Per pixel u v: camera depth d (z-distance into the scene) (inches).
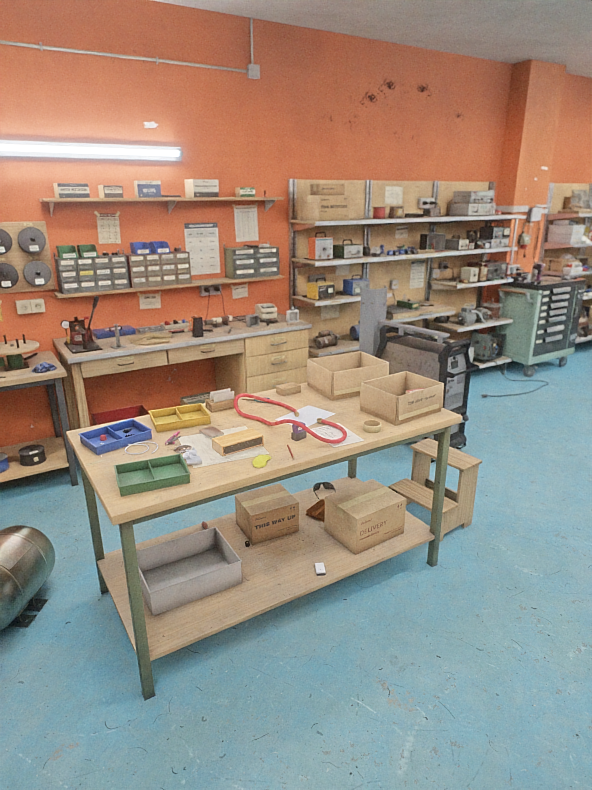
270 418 98.64
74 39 132.33
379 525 103.71
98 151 139.29
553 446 163.19
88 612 98.89
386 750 73.92
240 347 155.27
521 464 152.38
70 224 143.75
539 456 156.99
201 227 162.22
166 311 164.39
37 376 128.61
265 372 161.95
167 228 157.30
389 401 94.75
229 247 168.95
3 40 124.80
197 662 88.11
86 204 144.36
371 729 76.85
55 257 142.91
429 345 154.54
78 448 87.27
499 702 80.83
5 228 135.39
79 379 134.78
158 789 69.23
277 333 159.65
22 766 72.13
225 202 164.07
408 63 183.17
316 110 170.76
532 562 111.64
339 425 93.48
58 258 140.74
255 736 75.96
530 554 114.13
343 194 168.18
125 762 72.56
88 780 70.35
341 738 75.60
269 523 105.56
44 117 133.78
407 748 74.17
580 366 239.35
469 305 220.45
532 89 204.59
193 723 77.89
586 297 248.75
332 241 172.79
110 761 72.70
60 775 70.98
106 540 119.67
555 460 154.56
